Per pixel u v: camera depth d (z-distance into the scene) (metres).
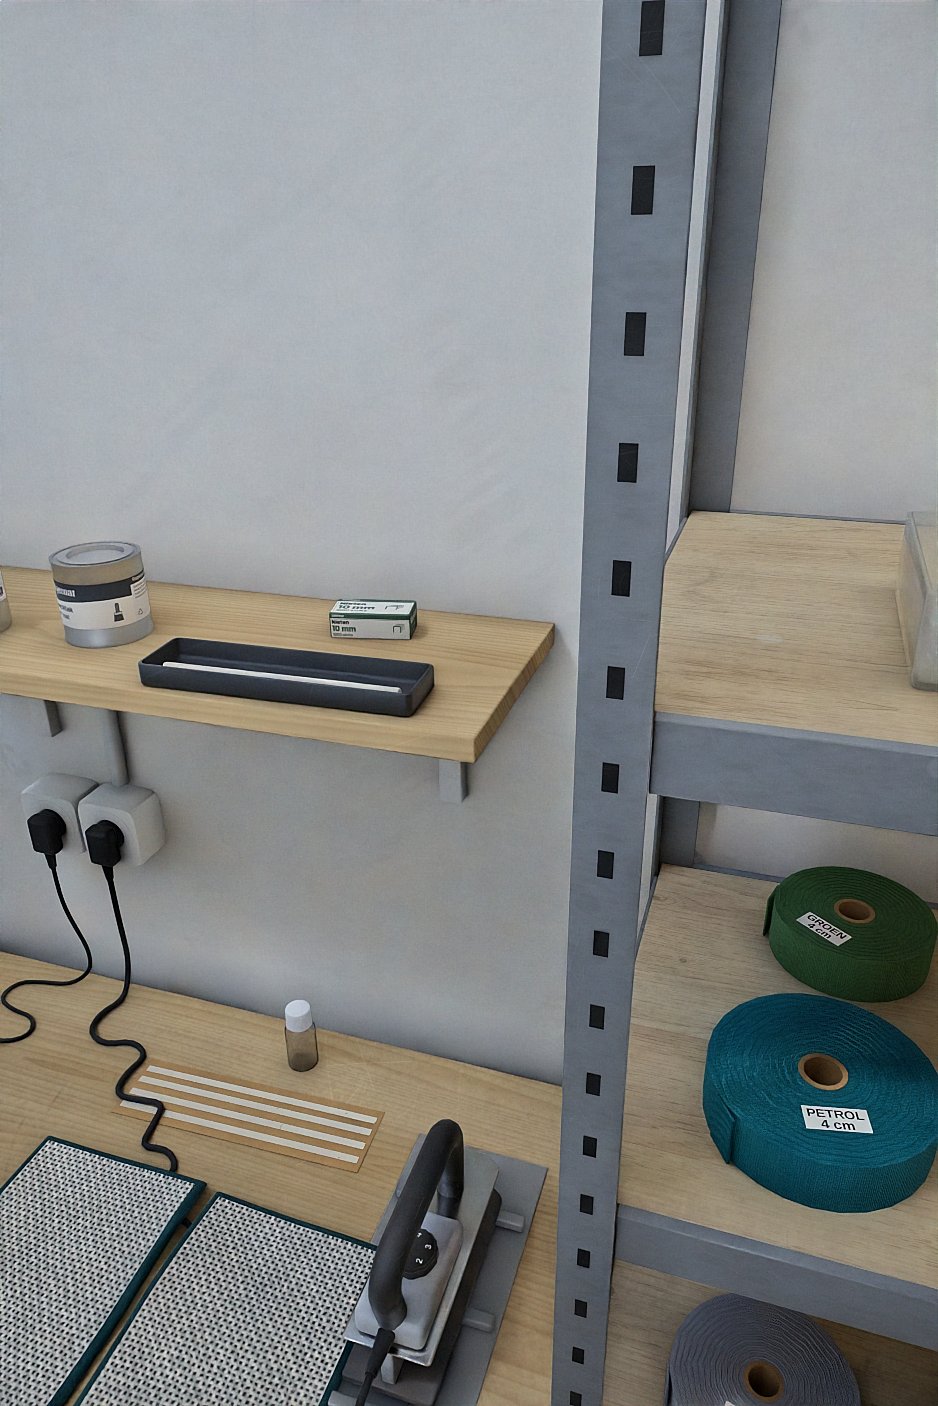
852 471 0.777
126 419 0.962
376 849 1.091
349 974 1.185
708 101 0.704
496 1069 1.175
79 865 1.255
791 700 0.476
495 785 1.006
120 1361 0.830
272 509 0.953
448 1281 0.839
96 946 1.312
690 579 0.640
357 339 0.857
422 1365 0.820
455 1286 0.835
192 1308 0.868
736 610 0.588
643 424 0.402
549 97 0.734
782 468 0.792
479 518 0.890
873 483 0.776
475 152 0.765
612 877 0.499
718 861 0.962
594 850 0.496
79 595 0.843
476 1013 1.147
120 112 0.838
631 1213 0.609
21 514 1.050
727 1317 0.853
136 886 1.238
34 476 1.024
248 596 0.982
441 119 0.763
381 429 0.884
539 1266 0.918
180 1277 0.894
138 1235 0.934
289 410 0.904
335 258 0.833
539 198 0.765
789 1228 0.599
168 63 0.809
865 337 0.735
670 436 0.401
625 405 0.401
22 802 1.169
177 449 0.958
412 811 1.053
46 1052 1.165
